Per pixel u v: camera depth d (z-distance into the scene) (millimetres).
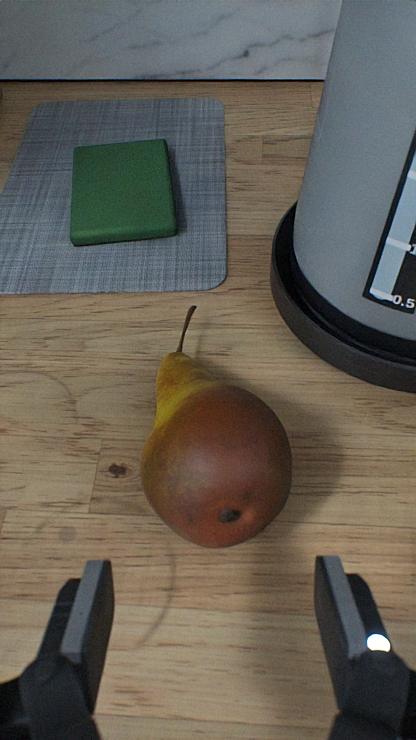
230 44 501
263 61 511
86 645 142
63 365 335
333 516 275
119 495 285
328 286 308
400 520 273
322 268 306
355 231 274
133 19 489
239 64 514
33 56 519
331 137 269
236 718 227
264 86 522
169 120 490
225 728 225
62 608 160
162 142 448
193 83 530
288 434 303
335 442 299
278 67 514
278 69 516
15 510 282
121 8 482
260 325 350
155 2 477
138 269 380
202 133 476
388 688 128
